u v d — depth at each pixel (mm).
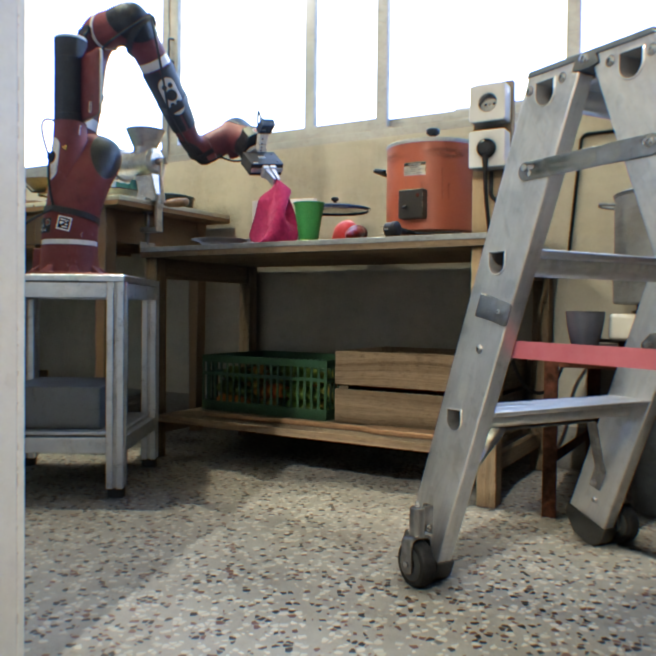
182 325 2818
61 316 3158
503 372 1092
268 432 1974
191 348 2674
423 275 2317
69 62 1845
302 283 2543
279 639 992
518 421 1203
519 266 1032
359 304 2433
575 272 1131
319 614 1075
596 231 2054
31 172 3278
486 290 1091
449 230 1905
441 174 1896
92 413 1777
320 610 1090
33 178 2880
